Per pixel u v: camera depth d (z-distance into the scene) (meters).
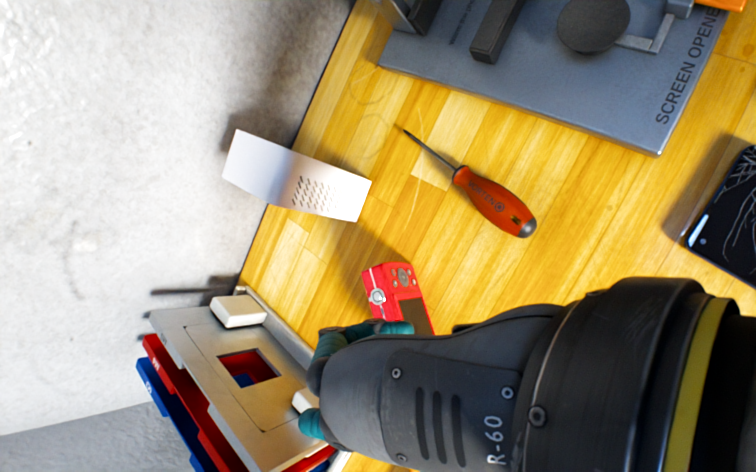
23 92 0.211
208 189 0.356
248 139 0.270
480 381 0.081
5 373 0.276
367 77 0.353
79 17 0.215
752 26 0.188
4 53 0.193
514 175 0.268
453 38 0.285
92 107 0.247
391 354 0.099
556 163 0.252
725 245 0.186
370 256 0.334
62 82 0.225
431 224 0.302
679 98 0.198
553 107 0.239
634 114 0.211
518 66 0.254
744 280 0.180
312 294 0.369
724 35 0.197
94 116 0.251
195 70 0.292
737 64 0.193
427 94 0.314
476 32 0.274
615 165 0.231
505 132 0.274
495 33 0.247
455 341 0.093
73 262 0.286
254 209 0.414
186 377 0.308
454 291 0.287
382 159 0.335
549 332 0.070
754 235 0.178
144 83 0.267
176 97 0.291
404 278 0.284
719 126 0.198
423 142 0.313
